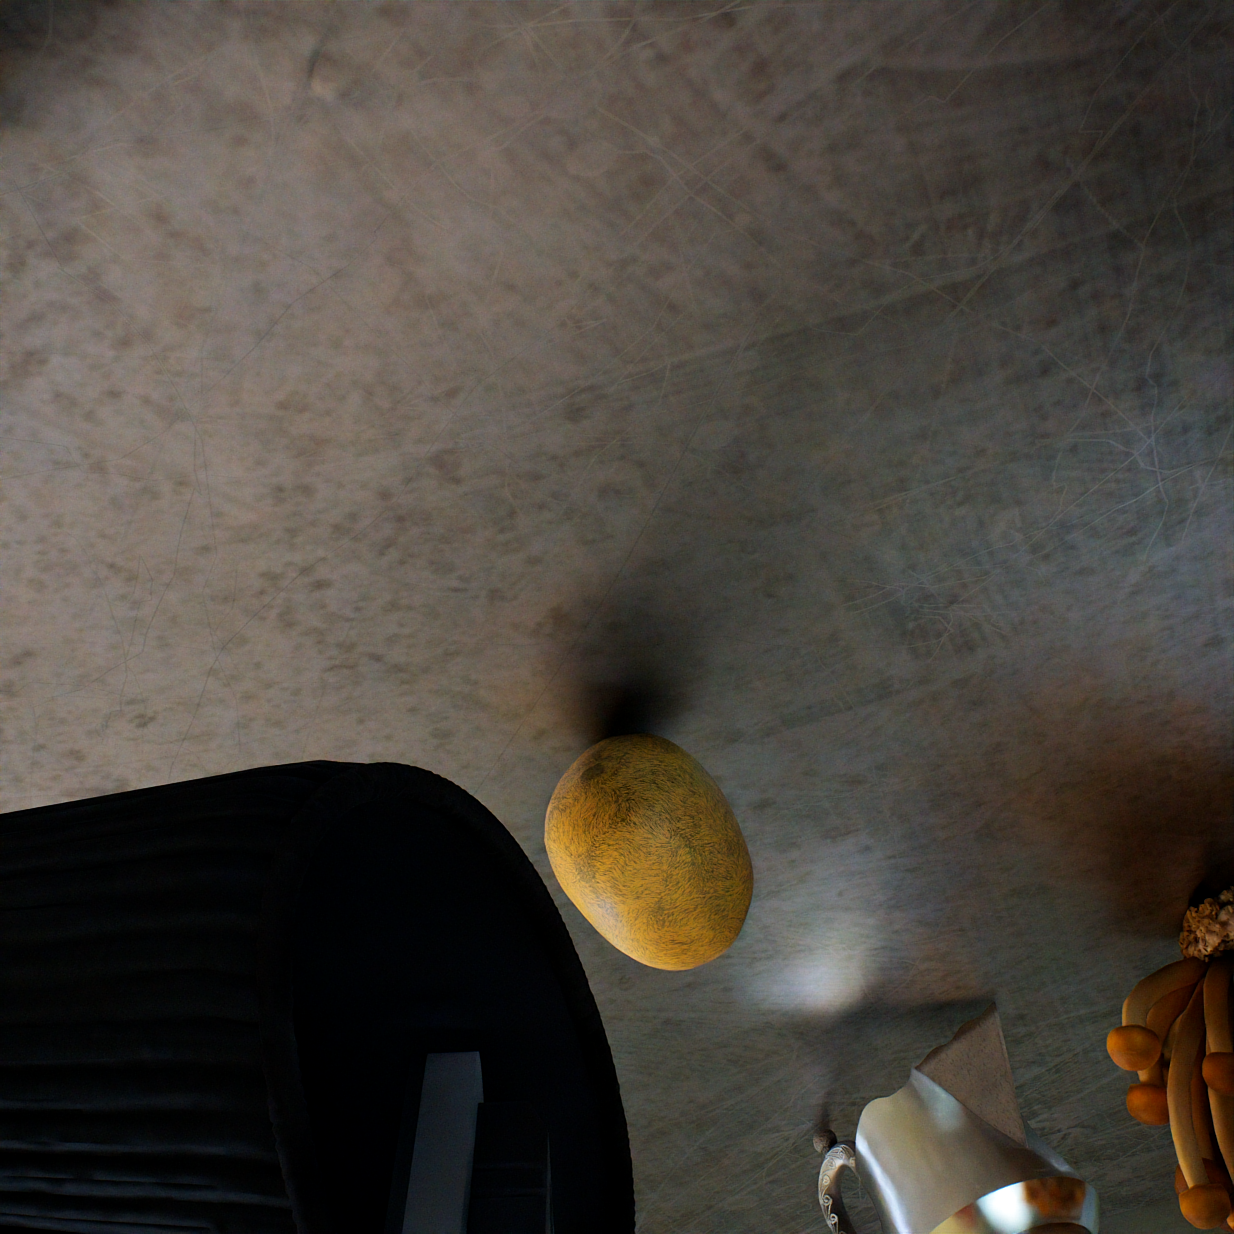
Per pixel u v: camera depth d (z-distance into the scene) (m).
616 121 0.276
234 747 0.391
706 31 0.266
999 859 0.497
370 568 0.351
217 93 0.260
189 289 0.288
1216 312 0.334
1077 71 0.284
